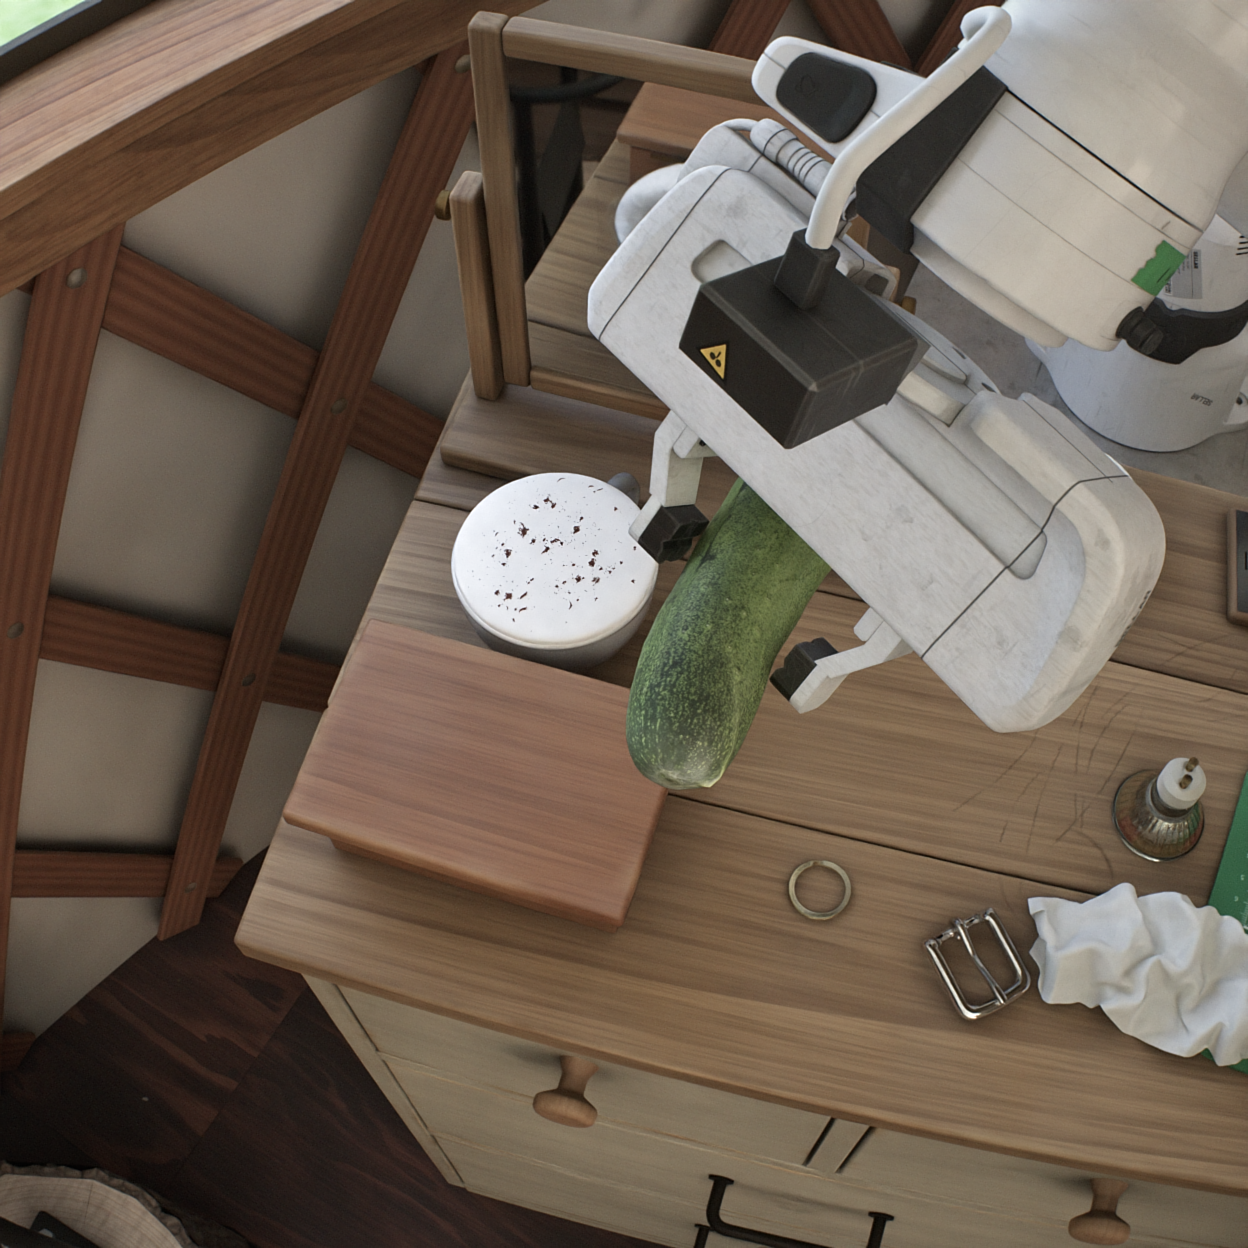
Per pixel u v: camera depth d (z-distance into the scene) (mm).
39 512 988
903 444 429
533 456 818
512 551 724
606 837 654
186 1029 1515
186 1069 1493
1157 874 708
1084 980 674
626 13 1071
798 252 357
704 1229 1165
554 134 657
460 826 657
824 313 368
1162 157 358
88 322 904
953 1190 823
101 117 737
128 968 1548
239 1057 1501
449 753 675
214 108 790
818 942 696
